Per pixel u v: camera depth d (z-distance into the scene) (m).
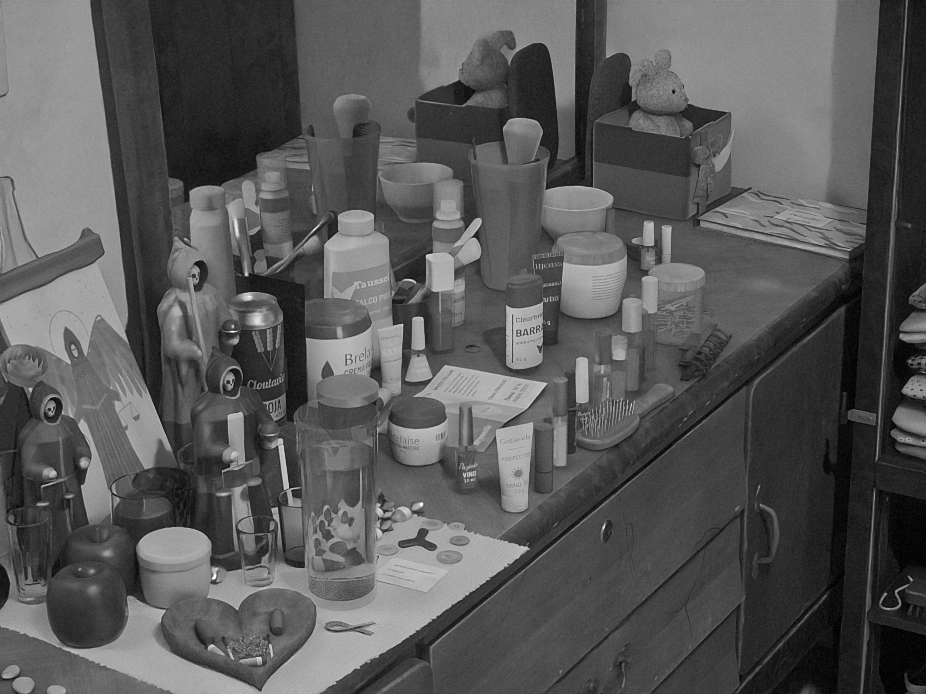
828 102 3.396
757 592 3.124
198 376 2.523
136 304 2.691
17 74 2.440
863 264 3.190
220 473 2.329
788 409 3.096
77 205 2.565
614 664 2.763
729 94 3.471
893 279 3.031
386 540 2.419
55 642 2.227
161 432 2.511
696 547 2.900
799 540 3.228
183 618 2.254
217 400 2.314
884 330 3.038
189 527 2.373
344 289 2.782
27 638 2.236
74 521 2.343
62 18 2.485
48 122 2.497
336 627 2.252
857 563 3.165
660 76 3.334
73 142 2.539
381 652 2.227
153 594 2.279
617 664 2.771
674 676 2.939
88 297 2.467
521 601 2.521
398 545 2.403
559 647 2.616
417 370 2.786
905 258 3.107
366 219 2.768
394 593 2.314
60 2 2.478
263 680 2.137
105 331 2.476
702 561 2.948
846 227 3.255
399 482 2.548
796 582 3.249
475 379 2.791
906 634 3.427
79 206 2.569
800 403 3.131
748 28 3.421
